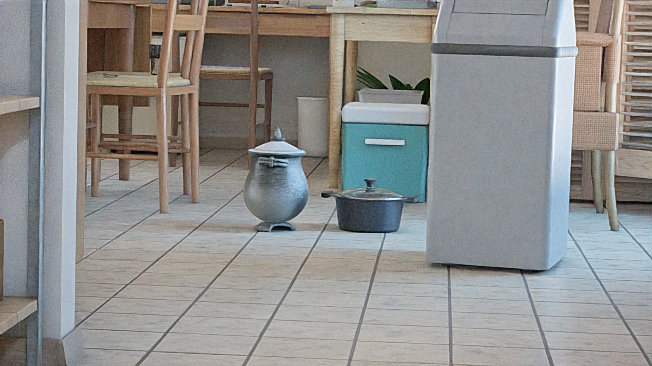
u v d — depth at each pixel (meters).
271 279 4.271
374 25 6.627
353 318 3.740
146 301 3.880
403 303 3.962
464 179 4.518
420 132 6.200
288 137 8.570
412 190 6.228
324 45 8.511
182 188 6.507
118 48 6.688
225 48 8.549
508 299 4.069
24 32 3.053
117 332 3.488
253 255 4.701
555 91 4.440
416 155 6.211
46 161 3.074
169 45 5.589
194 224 5.372
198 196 5.996
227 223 5.424
